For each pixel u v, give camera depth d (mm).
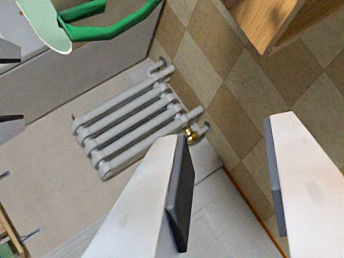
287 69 1978
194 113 2682
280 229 110
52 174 2585
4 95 2207
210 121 2695
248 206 2749
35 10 690
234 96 2389
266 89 2155
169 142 135
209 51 2389
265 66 2087
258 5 735
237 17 790
